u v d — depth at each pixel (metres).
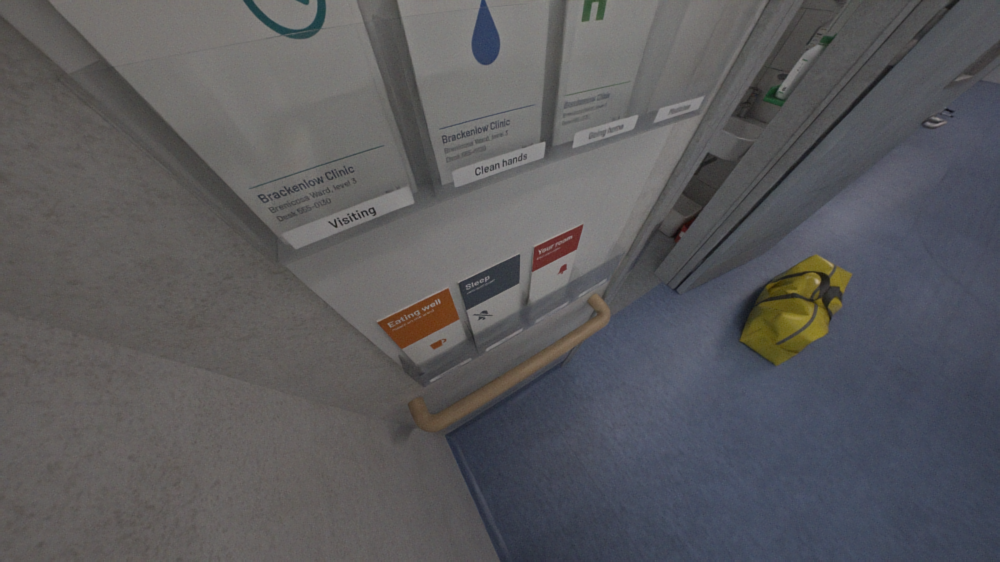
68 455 0.124
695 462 1.147
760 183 1.060
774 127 0.941
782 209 1.167
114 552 0.123
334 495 0.306
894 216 2.156
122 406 0.155
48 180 0.104
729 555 0.949
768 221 1.226
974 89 4.433
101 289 0.142
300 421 0.316
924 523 0.961
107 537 0.123
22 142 0.094
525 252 0.365
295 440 0.292
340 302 0.248
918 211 2.194
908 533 0.947
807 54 0.818
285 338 0.252
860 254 1.886
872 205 2.258
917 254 1.871
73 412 0.133
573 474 1.145
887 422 1.193
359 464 0.395
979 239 1.955
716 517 1.022
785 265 1.839
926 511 0.983
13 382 0.118
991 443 1.110
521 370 0.616
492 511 1.073
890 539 0.940
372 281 0.252
